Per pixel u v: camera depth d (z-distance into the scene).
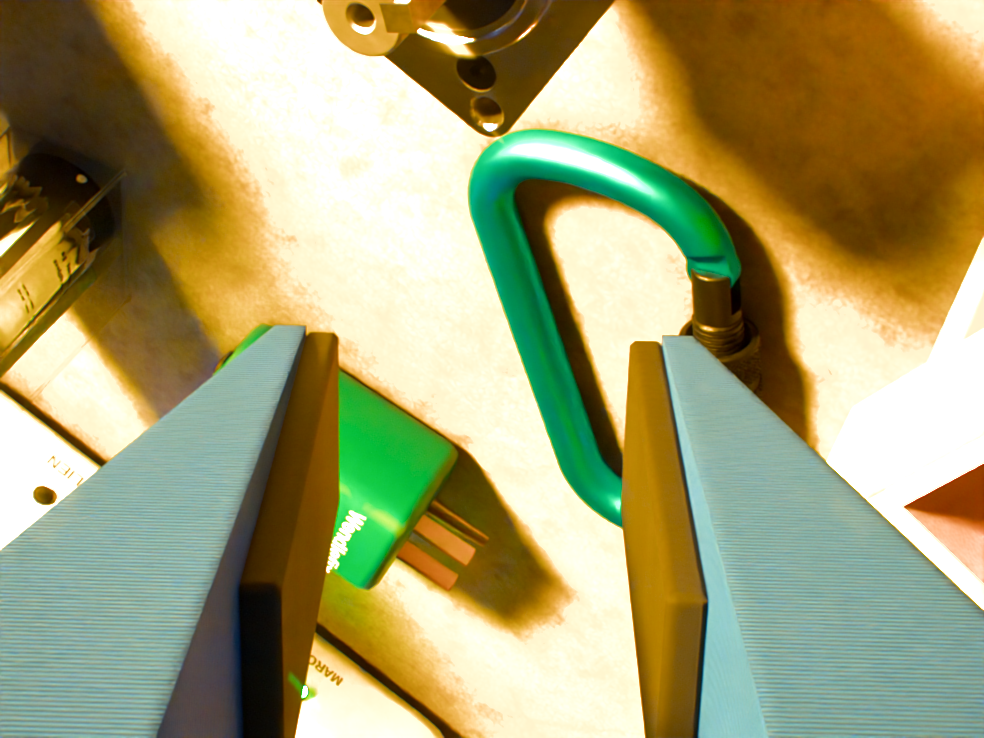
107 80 0.464
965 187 0.378
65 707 0.071
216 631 0.084
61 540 0.086
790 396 0.432
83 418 0.554
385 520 0.467
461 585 0.526
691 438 0.101
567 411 0.451
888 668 0.076
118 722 0.070
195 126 0.461
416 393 0.485
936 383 0.308
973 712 0.072
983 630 0.079
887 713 0.072
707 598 0.091
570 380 0.449
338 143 0.444
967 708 0.073
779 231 0.405
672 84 0.393
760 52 0.380
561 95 0.407
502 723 0.557
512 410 0.474
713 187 0.405
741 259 0.414
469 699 0.557
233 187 0.468
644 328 0.438
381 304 0.471
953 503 0.321
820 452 0.438
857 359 0.417
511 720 0.554
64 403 0.554
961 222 0.384
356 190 0.451
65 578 0.082
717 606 0.087
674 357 0.115
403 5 0.290
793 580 0.084
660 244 0.421
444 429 0.489
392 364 0.483
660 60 0.391
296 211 0.464
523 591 0.516
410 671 0.561
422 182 0.440
